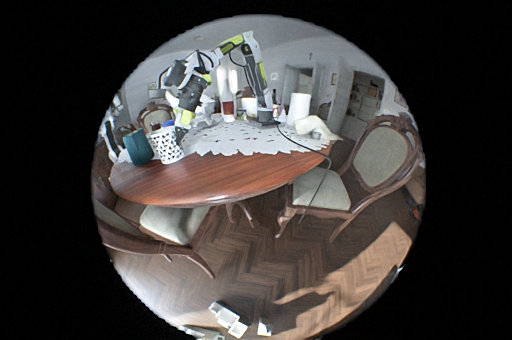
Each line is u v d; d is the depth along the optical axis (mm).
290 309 471
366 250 710
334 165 1826
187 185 216
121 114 1671
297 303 498
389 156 370
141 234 225
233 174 249
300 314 435
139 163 270
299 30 1336
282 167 276
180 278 572
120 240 97
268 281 625
